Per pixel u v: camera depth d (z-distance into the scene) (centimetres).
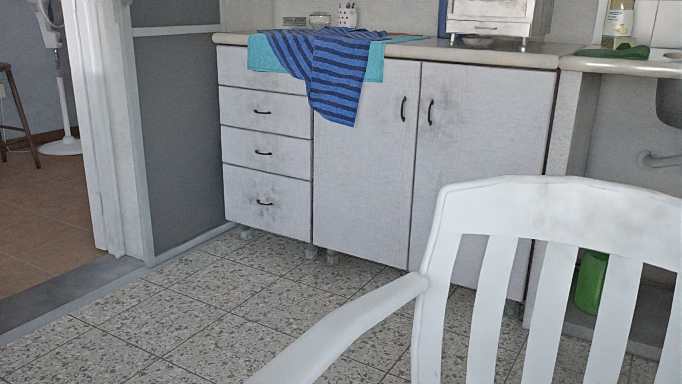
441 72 171.0
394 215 194.2
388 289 76.1
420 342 82.3
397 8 226.8
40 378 154.3
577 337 177.4
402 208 191.7
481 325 79.4
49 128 392.9
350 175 199.0
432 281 81.2
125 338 172.9
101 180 216.2
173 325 180.2
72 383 152.6
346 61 183.1
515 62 157.6
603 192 71.2
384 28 232.2
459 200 79.3
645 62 141.7
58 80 361.7
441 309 81.1
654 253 68.6
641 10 183.1
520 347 172.6
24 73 370.4
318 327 65.5
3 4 350.9
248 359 164.2
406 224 192.7
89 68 201.1
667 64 139.3
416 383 82.5
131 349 167.6
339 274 215.5
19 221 258.4
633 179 199.1
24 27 364.8
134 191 212.7
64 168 336.7
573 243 73.3
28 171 329.7
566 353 170.1
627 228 70.0
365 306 70.9
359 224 203.0
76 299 193.3
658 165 186.2
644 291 200.3
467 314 190.0
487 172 172.3
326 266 221.6
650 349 166.7
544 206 74.7
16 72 365.8
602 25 190.2
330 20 244.2
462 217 79.2
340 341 63.4
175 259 224.5
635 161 197.2
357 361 164.3
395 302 73.6
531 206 75.4
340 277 213.2
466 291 205.0
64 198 288.1
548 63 153.1
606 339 72.1
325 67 185.4
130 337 173.4
